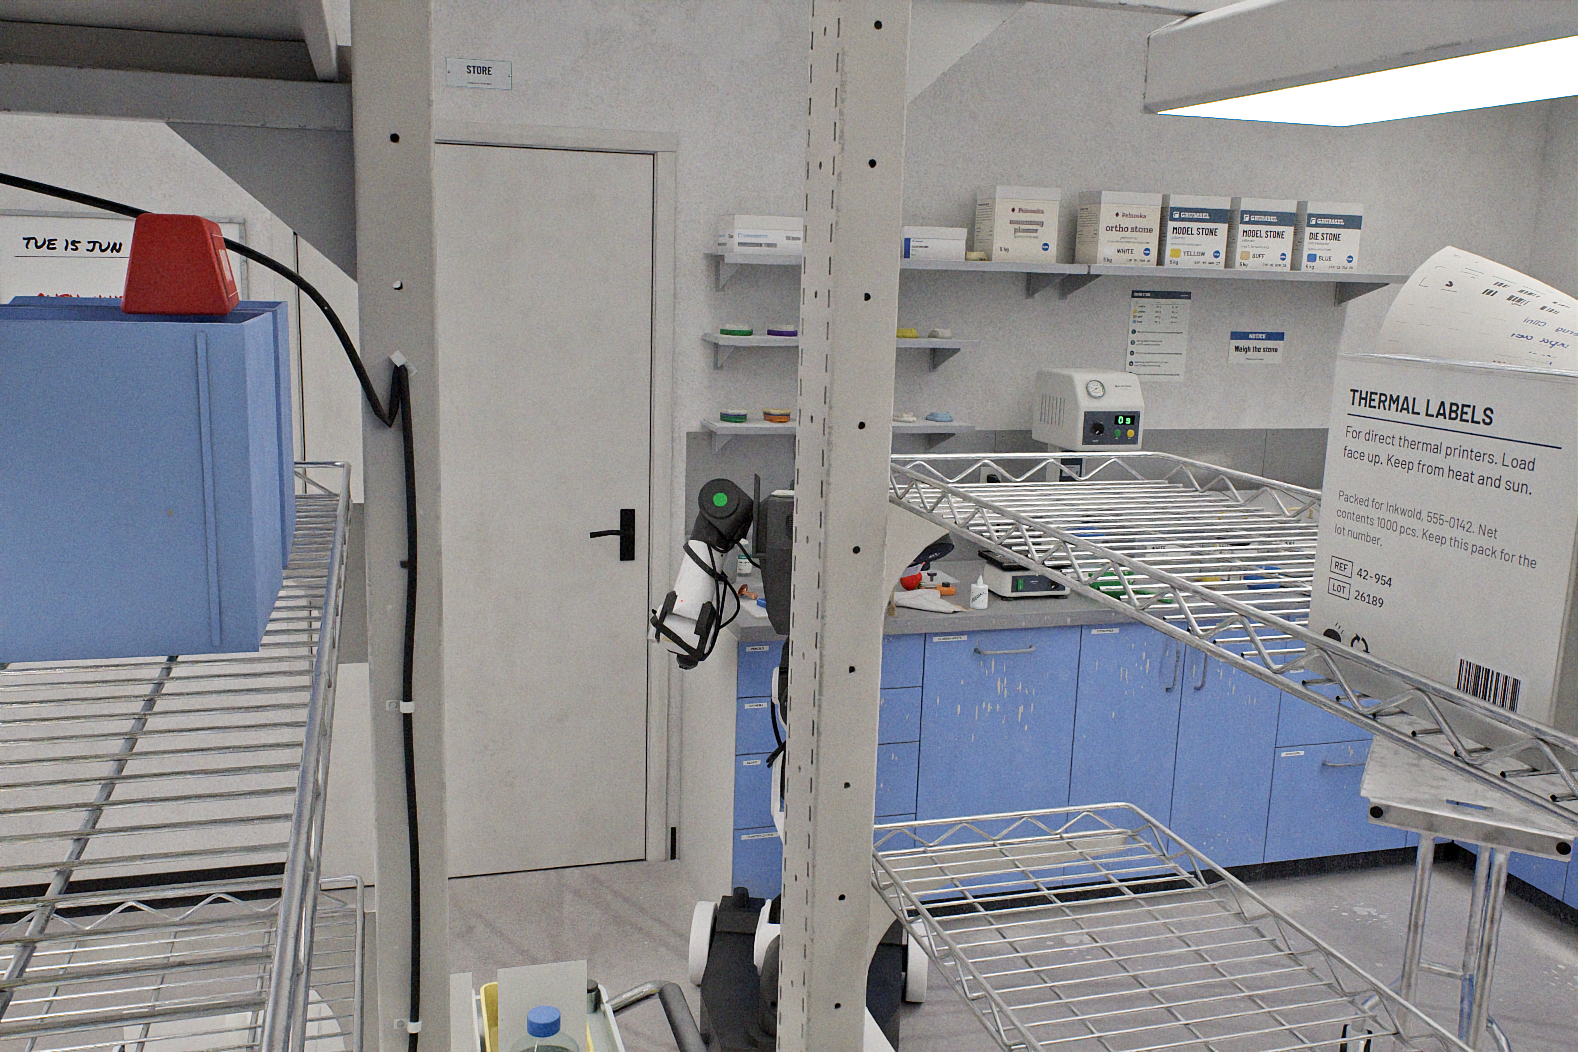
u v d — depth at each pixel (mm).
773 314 3840
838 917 1156
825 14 1052
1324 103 1091
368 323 958
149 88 939
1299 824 3928
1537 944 3702
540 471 3740
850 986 1173
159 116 944
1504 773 518
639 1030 3157
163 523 599
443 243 3554
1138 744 3717
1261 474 4397
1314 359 4376
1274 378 4347
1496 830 2192
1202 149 4121
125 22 925
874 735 1133
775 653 3362
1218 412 4313
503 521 3738
